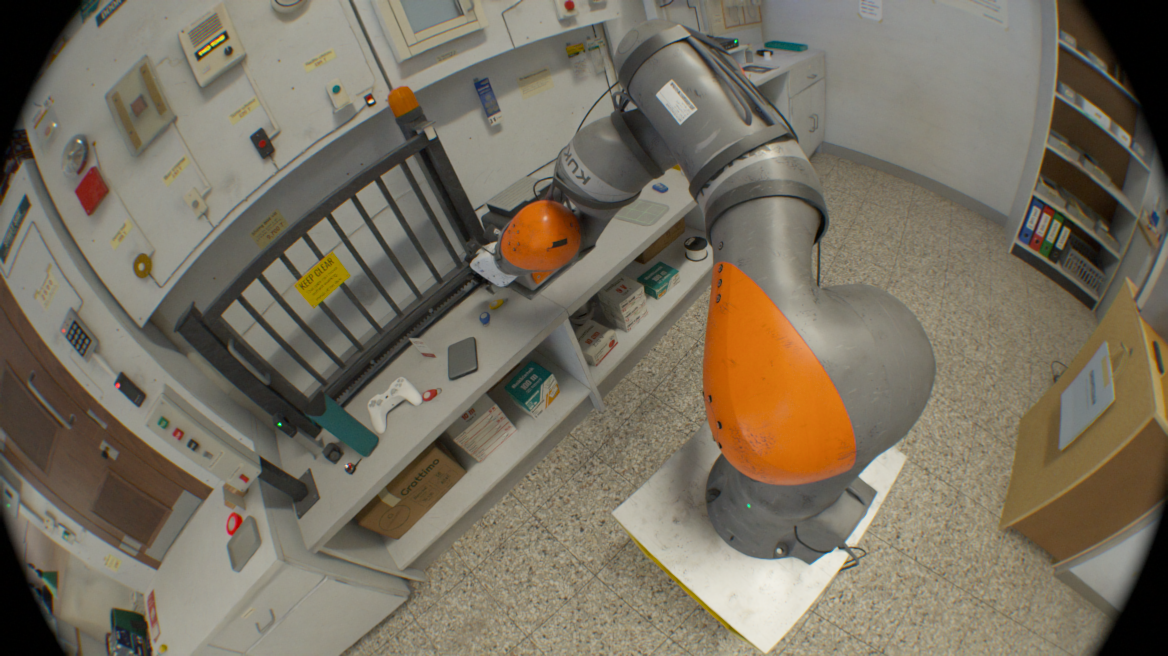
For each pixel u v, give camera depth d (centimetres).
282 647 64.8
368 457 83.4
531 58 110.2
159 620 43.0
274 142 63.1
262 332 89.4
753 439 26.8
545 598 100.5
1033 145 80.4
